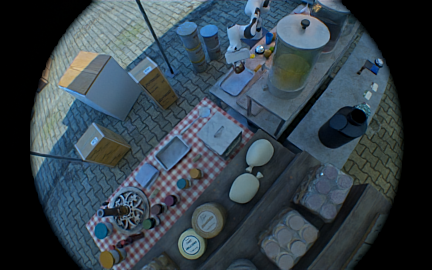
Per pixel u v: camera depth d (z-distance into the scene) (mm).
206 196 1081
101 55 1955
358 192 695
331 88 1230
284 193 864
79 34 3780
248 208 1017
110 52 3152
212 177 1292
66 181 2377
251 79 1462
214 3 3092
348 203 710
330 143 1036
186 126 1468
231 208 1033
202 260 963
